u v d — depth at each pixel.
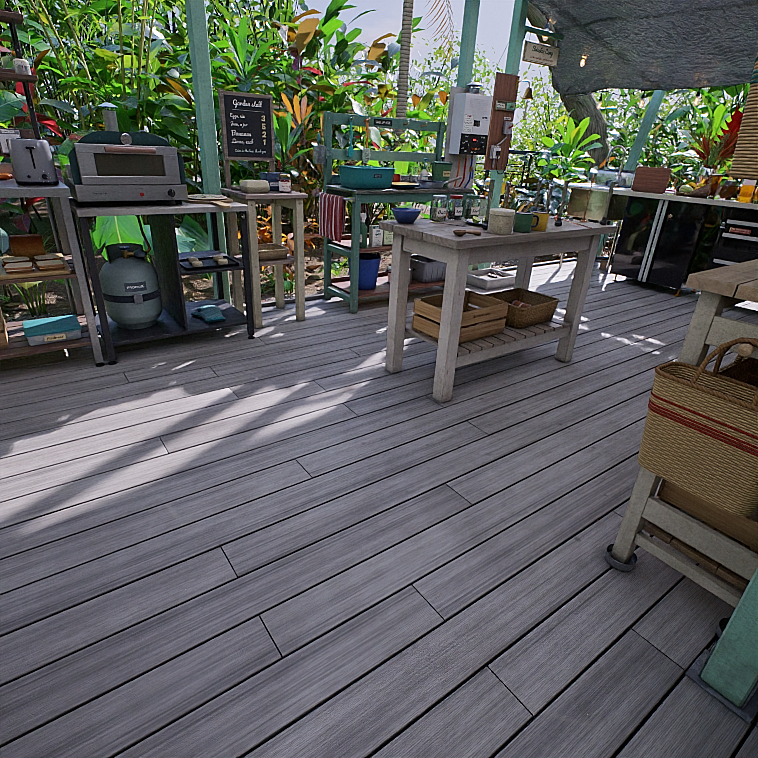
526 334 2.625
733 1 3.282
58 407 2.203
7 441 1.947
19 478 1.746
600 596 1.394
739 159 0.930
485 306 2.675
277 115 6.471
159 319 2.959
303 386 2.502
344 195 3.640
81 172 2.261
